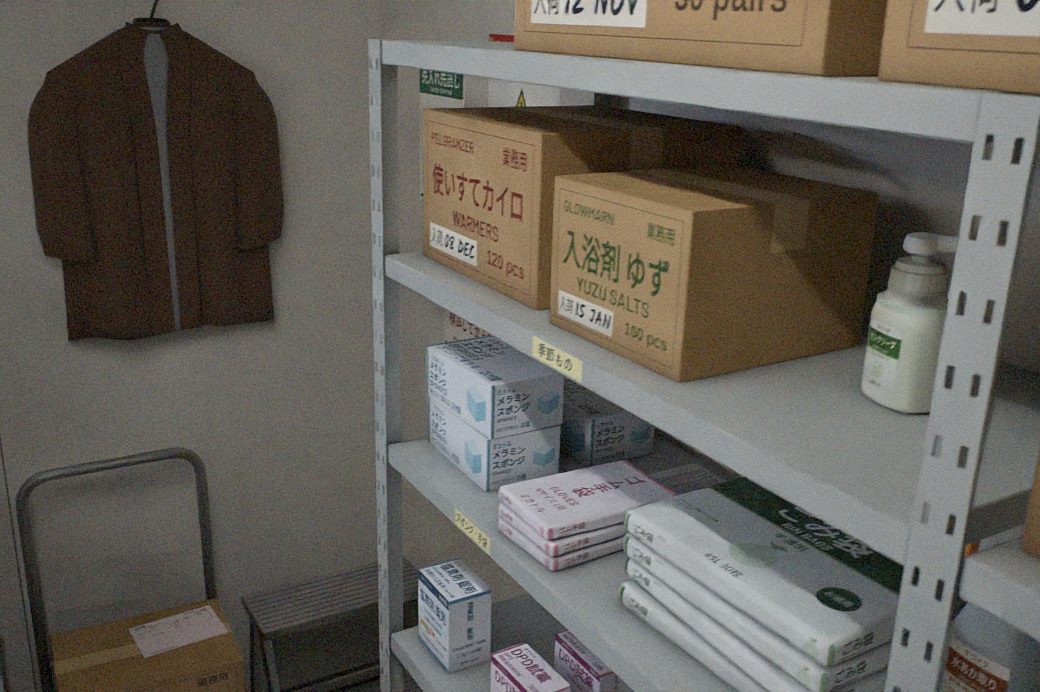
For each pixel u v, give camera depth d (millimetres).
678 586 1064
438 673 1582
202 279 2282
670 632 1084
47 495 2311
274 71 2301
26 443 2255
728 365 1020
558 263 1139
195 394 2421
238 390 2473
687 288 961
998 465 826
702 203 977
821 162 1287
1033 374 1048
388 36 2362
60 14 2052
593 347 1092
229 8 2214
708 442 900
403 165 2389
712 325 992
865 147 1224
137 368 2333
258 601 2442
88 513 2371
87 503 2363
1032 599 643
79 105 2058
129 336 2216
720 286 983
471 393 1428
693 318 976
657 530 1087
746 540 1066
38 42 2047
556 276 1146
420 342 2444
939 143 1135
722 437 883
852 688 940
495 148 1252
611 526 1258
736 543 1060
